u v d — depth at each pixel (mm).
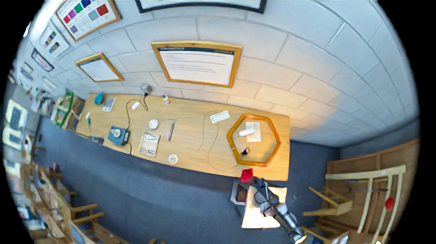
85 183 1614
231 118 1094
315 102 764
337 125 974
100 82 948
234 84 827
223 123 1081
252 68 645
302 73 560
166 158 996
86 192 1559
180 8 347
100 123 1090
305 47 397
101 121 1097
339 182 1357
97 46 492
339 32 225
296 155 1807
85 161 1749
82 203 1467
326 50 352
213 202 1632
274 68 598
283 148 1014
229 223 1531
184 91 1020
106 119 1102
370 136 875
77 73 750
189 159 996
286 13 283
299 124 1213
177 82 903
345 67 364
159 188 1682
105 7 246
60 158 1715
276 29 374
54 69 561
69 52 446
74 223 687
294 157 1798
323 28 260
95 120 1102
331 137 1343
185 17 394
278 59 529
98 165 1743
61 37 256
